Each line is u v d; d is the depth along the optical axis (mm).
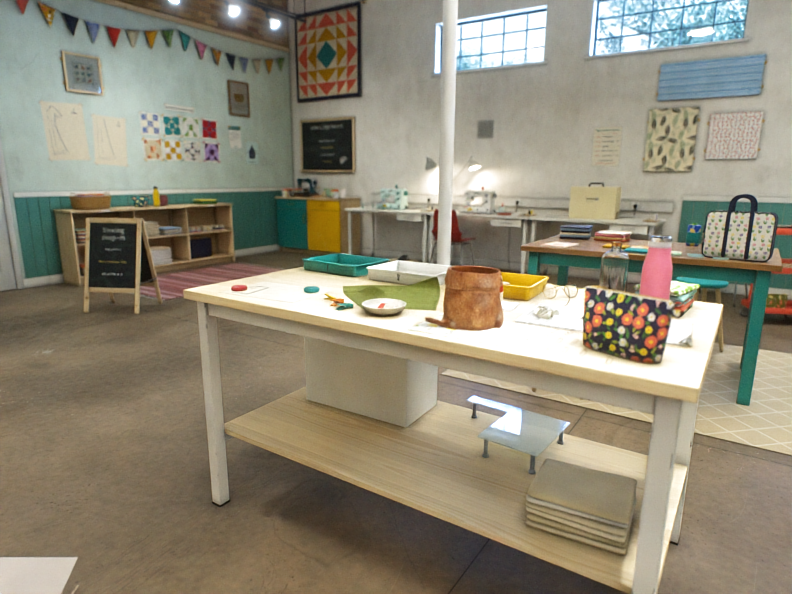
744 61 5153
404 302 1496
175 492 2025
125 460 2249
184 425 2567
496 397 2915
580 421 2633
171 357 3525
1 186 5347
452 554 1701
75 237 5656
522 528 1378
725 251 2782
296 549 1719
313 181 8109
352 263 2266
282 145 8393
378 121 7597
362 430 1905
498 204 6790
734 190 5415
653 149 5719
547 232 6423
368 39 7443
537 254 3287
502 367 1215
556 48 6105
